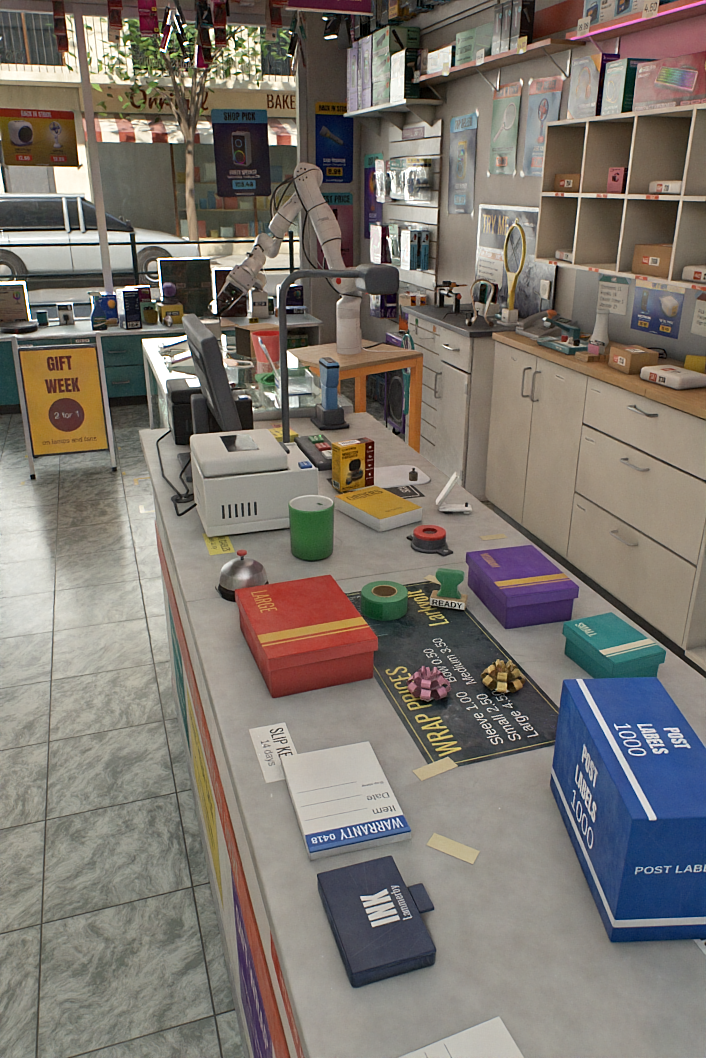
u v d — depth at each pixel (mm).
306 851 801
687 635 2671
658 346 3219
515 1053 614
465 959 690
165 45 4529
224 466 1449
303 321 6134
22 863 1965
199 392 1982
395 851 801
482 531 1536
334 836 805
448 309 4482
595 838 739
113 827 2075
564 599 1201
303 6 3298
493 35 3867
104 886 1902
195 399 1779
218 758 1275
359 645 1047
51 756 2330
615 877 689
